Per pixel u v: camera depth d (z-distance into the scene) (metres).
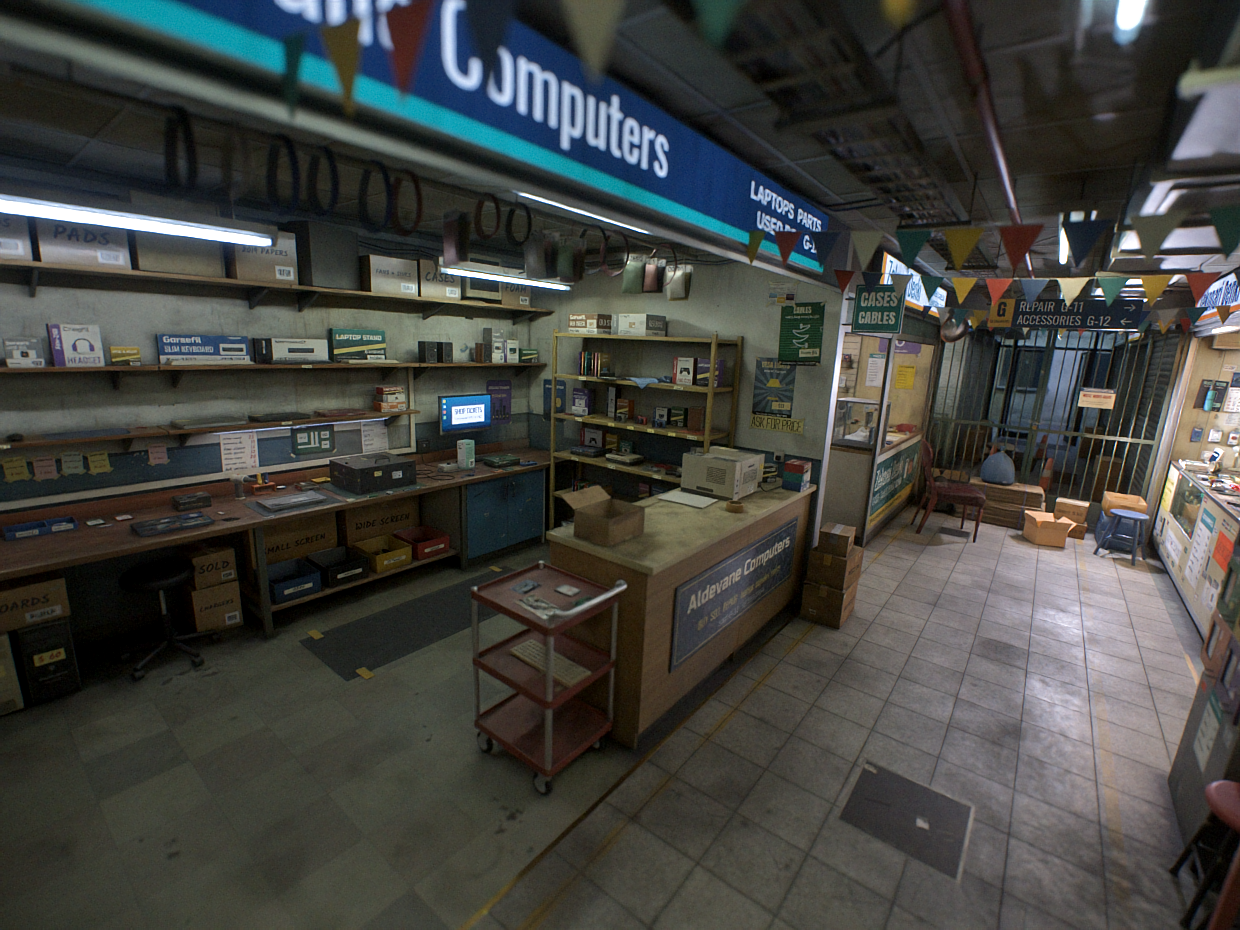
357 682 2.927
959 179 2.397
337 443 4.091
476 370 4.967
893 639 3.619
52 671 2.630
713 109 1.808
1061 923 1.802
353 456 4.010
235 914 1.722
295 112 0.993
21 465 2.797
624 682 2.509
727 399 4.176
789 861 2.006
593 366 4.509
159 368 3.002
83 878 1.799
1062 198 2.581
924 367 6.841
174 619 3.450
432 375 4.624
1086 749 2.642
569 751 2.302
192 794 2.163
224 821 2.052
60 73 1.697
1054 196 2.558
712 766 2.455
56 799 2.095
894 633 3.698
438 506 4.511
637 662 2.442
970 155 2.103
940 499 5.644
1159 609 4.210
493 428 5.232
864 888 1.911
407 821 2.101
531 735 2.385
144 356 3.125
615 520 2.518
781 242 2.202
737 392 4.098
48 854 1.872
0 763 2.246
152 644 3.006
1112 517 5.285
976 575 4.743
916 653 3.459
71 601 3.043
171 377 3.241
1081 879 1.962
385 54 1.042
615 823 2.139
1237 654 1.964
